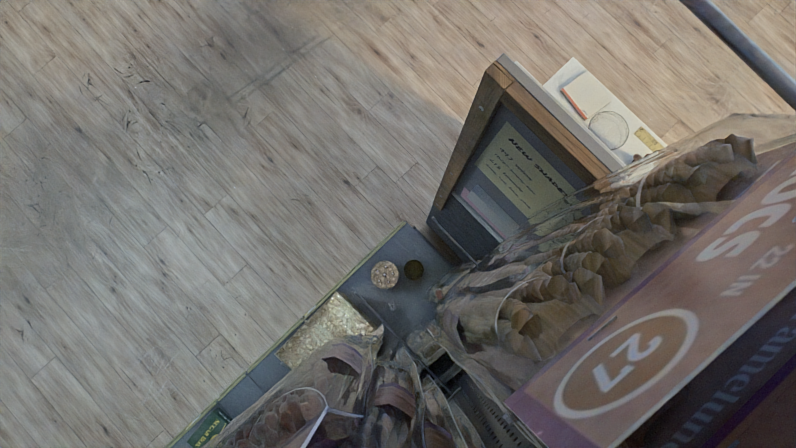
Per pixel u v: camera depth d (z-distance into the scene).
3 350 2.145
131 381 2.127
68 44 2.325
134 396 2.119
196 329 2.154
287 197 2.228
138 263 2.192
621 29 2.328
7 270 2.189
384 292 2.034
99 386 2.124
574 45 2.318
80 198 2.230
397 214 2.217
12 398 2.119
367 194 2.229
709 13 0.115
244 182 2.237
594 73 2.300
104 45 2.323
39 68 2.310
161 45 2.323
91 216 2.219
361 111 2.279
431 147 2.257
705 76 2.297
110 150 2.258
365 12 2.341
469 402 0.690
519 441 0.463
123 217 2.218
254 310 2.164
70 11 2.346
